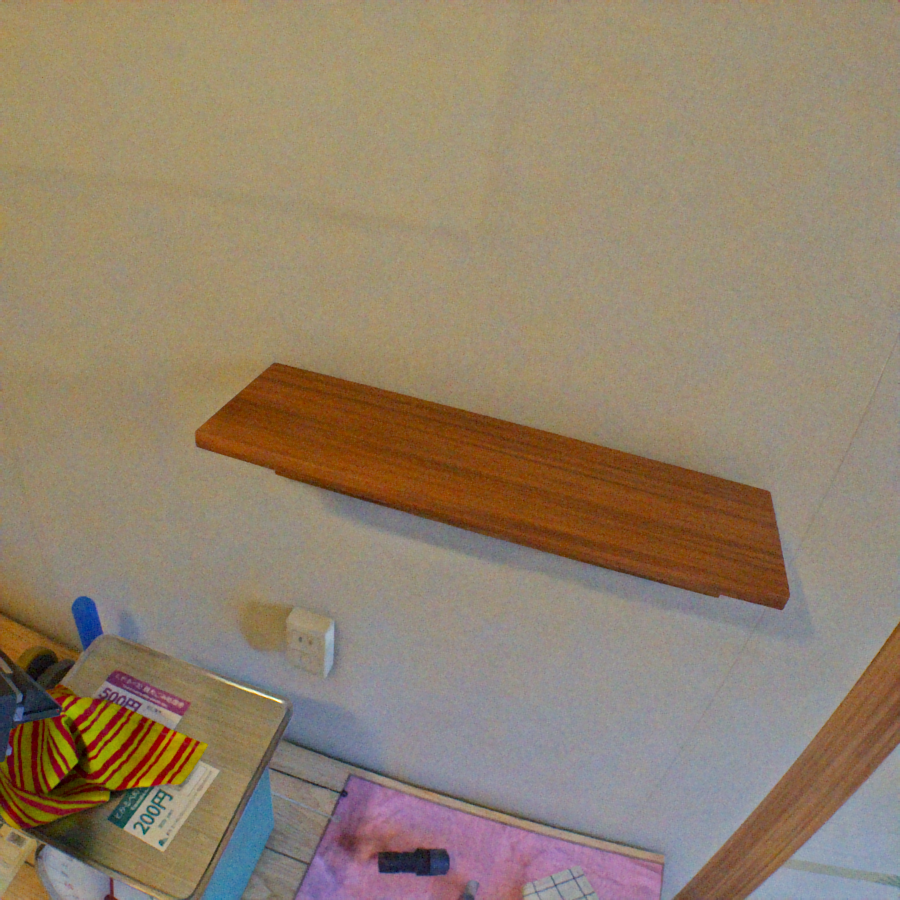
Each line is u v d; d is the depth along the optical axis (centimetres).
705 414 55.5
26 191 62.8
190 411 71.0
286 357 64.2
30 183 62.2
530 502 49.5
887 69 38.6
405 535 71.0
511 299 55.4
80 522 86.6
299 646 81.1
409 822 88.2
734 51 41.4
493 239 53.3
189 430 72.3
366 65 48.8
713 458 57.2
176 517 80.0
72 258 65.4
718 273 49.6
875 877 86.6
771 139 43.6
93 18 51.7
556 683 76.1
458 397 61.3
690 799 81.0
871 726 67.1
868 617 60.5
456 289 56.3
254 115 53.1
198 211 59.0
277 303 61.6
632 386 56.2
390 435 54.5
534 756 84.1
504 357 58.2
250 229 58.5
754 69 41.6
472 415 58.8
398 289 57.7
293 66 50.2
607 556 46.6
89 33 52.5
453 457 53.0
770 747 72.6
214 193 57.6
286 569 78.8
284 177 55.3
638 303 52.6
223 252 60.4
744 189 45.9
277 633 85.5
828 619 61.9
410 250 55.7
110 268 64.7
